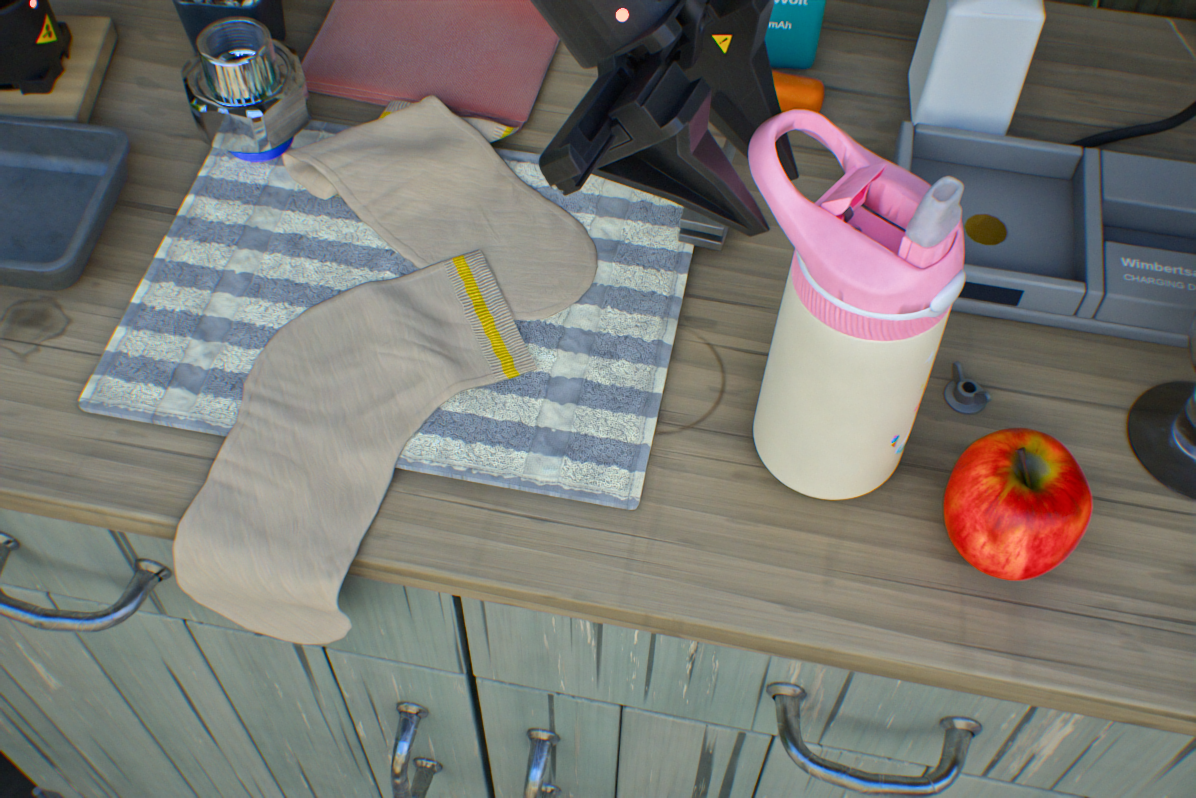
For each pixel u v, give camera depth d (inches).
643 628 24.12
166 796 43.48
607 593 23.82
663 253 28.37
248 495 24.79
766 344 27.18
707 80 21.43
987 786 28.46
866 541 24.50
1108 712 23.06
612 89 19.30
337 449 25.25
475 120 30.00
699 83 18.86
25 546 28.46
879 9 33.53
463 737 32.77
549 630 26.47
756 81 20.93
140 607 30.02
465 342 26.79
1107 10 33.59
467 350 26.67
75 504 24.84
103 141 29.20
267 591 24.20
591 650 26.85
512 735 31.92
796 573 24.09
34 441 25.61
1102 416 26.21
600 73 19.43
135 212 29.18
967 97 29.70
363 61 31.78
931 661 23.10
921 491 25.14
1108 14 33.50
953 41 28.50
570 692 28.92
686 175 20.65
